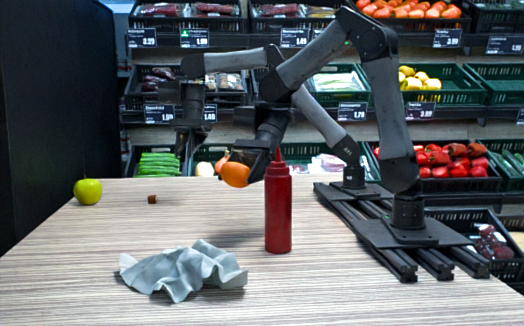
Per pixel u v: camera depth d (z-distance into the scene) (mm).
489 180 2580
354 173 1400
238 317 745
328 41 1051
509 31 2921
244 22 3071
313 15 2882
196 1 3050
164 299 808
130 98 2555
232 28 2772
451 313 754
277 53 1364
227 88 2583
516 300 797
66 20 2173
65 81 2141
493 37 2890
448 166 2627
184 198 1522
